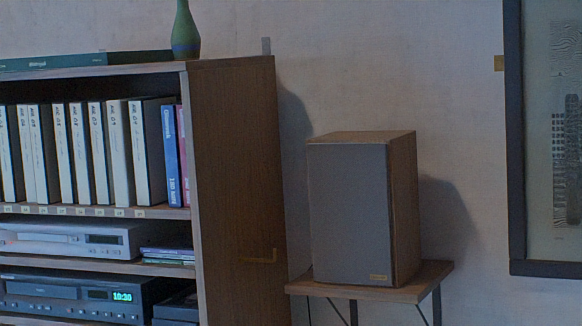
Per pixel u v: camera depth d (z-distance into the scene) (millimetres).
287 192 1865
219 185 1560
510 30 1578
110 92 1948
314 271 1603
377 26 1714
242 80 1636
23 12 2118
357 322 1834
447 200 1706
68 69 1569
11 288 1739
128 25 1983
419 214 1662
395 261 1540
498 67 1617
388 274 1537
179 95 1865
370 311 1821
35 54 2122
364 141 1530
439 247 1729
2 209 1706
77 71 1561
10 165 1695
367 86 1744
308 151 1570
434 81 1679
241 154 1634
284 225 1806
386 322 1808
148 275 1651
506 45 1585
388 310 1801
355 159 1530
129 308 1607
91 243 1622
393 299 1520
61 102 1618
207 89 1519
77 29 2051
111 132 1565
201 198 1503
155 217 1540
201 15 1892
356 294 1551
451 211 1706
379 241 1534
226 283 1585
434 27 1662
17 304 1736
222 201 1570
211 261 1536
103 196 1608
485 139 1652
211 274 1536
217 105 1551
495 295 1692
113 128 1561
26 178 1687
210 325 1534
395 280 1545
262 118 1712
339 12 1745
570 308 1630
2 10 2147
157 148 1582
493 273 1687
